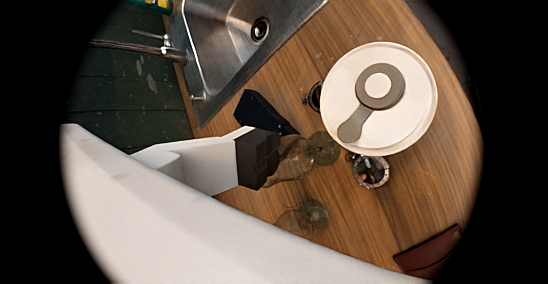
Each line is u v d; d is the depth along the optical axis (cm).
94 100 41.3
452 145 19.3
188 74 56.6
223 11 65.7
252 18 59.7
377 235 26.0
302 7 29.6
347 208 28.8
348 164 28.1
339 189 29.4
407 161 22.8
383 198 25.2
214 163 5.9
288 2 50.2
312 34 29.4
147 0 54.4
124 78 49.2
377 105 13.3
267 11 55.4
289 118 34.2
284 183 36.6
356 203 27.8
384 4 22.0
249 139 6.2
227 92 44.8
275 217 39.1
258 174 6.3
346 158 28.2
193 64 54.1
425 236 21.8
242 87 41.5
